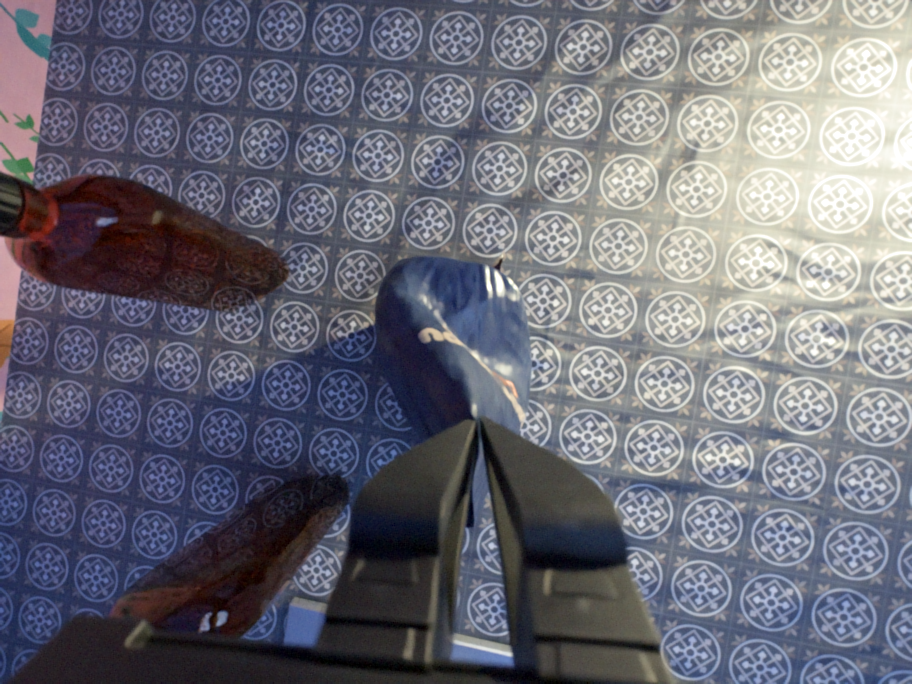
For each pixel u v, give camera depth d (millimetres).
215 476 363
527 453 93
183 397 366
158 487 369
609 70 325
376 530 66
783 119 311
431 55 340
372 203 346
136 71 369
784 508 313
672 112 320
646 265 323
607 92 325
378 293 246
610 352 326
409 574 62
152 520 369
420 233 342
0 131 351
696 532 319
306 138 352
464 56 337
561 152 329
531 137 332
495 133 335
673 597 322
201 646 57
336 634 54
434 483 76
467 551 339
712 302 317
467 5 337
